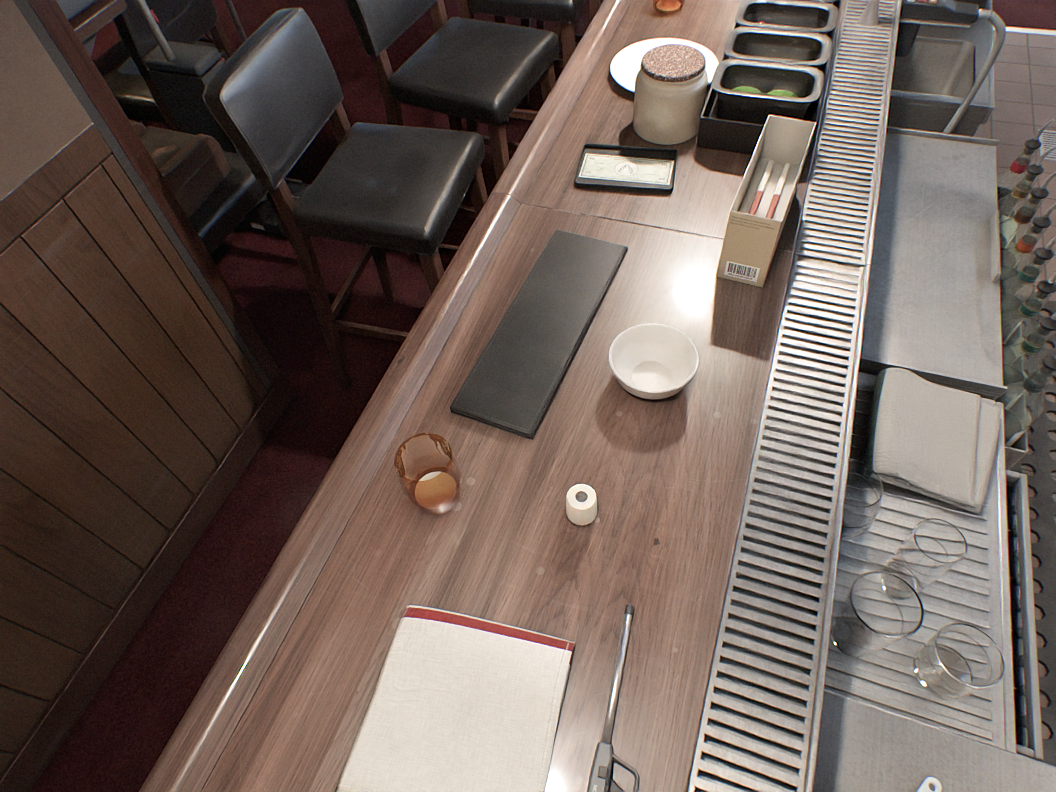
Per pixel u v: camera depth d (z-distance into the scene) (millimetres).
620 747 679
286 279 2660
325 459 2167
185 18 2552
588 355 968
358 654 750
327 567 811
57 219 1411
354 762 683
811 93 1119
